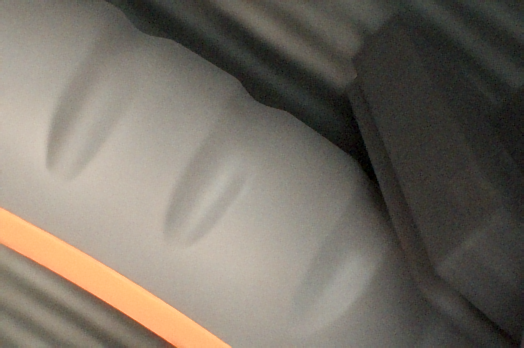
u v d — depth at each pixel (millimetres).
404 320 86
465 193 65
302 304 85
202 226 84
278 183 84
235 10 102
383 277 85
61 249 85
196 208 84
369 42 94
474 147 70
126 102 83
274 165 84
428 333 86
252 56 104
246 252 84
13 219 84
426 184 70
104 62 83
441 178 68
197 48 104
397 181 76
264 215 84
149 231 83
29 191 83
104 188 83
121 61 84
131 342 117
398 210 73
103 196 83
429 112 76
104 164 82
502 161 75
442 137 72
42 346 117
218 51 104
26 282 114
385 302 85
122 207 83
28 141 82
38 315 115
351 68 104
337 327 85
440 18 102
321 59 104
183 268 84
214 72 87
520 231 62
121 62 84
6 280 114
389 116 81
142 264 85
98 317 115
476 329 66
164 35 103
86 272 86
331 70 104
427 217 67
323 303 85
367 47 93
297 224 84
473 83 105
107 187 83
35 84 81
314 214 85
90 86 83
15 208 84
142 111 83
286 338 86
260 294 85
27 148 82
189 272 84
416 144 74
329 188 86
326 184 86
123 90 83
